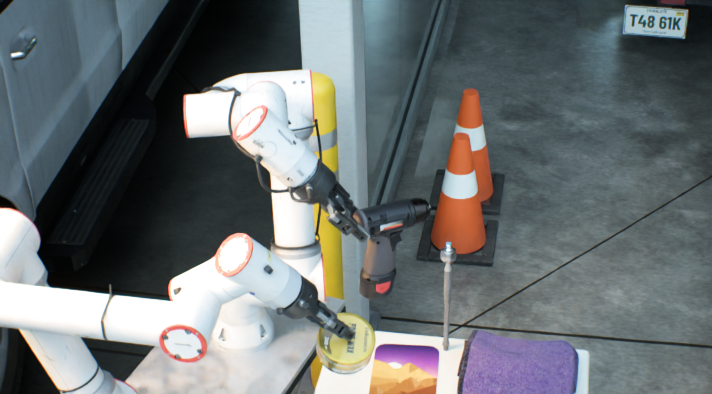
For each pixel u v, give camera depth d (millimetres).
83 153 3872
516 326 3679
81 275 3981
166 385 2432
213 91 2083
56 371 2011
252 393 2406
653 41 5561
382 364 2441
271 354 2515
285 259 2435
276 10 5990
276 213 2433
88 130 3875
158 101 5123
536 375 2295
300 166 1909
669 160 4560
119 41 4125
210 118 1954
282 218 2424
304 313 1886
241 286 1798
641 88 5119
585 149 4652
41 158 3406
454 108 4986
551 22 5776
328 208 1953
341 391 2373
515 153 4637
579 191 4375
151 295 3872
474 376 2301
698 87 5120
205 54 5541
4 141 3128
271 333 2550
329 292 3192
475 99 4118
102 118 4045
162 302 1769
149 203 4380
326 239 3087
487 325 3689
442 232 3998
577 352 2402
